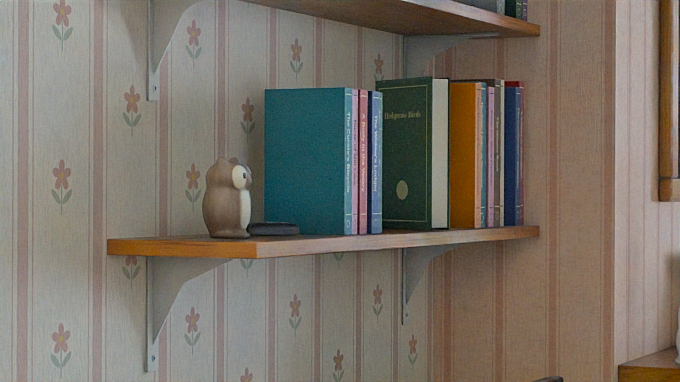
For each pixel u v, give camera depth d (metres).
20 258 1.637
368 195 2.010
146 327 1.844
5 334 1.616
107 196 1.776
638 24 2.587
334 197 1.945
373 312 2.400
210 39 1.972
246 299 2.056
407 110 2.219
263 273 2.096
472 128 2.294
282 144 1.976
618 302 2.495
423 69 2.484
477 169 2.300
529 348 2.536
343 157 1.940
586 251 2.495
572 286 2.505
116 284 1.792
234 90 2.025
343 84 2.305
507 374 2.552
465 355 2.584
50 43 1.681
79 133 1.728
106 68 1.773
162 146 1.876
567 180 2.508
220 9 1.993
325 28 2.252
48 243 1.680
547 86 2.522
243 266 2.048
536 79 2.530
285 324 2.151
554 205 2.518
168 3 1.842
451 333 2.594
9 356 1.622
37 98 1.661
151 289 1.848
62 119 1.700
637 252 2.589
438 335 2.604
